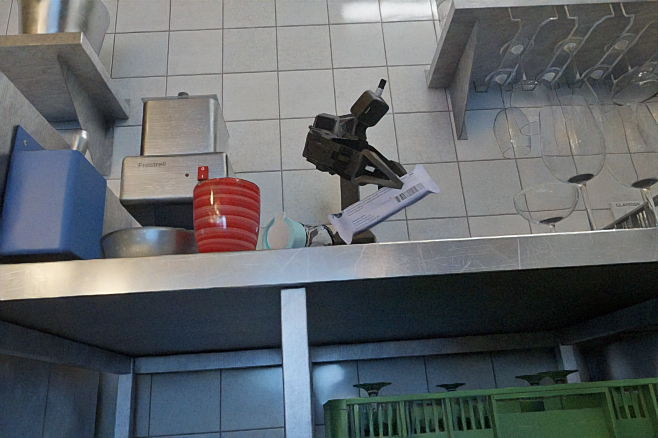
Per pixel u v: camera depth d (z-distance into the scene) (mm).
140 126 1350
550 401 670
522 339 1128
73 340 864
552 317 977
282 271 565
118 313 677
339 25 1475
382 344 1119
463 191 1301
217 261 568
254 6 1494
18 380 799
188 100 1033
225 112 1369
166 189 948
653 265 614
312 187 1297
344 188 1159
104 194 819
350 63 1430
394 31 1471
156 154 991
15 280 557
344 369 1144
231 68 1418
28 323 701
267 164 1318
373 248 576
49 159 723
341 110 1377
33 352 712
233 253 571
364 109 809
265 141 1341
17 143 745
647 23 1160
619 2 1138
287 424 529
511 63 1320
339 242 1095
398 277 570
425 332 1064
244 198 629
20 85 1194
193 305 660
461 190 1301
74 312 653
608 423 584
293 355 553
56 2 1200
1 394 754
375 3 1505
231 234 610
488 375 1145
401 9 1499
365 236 1083
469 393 583
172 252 657
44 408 871
